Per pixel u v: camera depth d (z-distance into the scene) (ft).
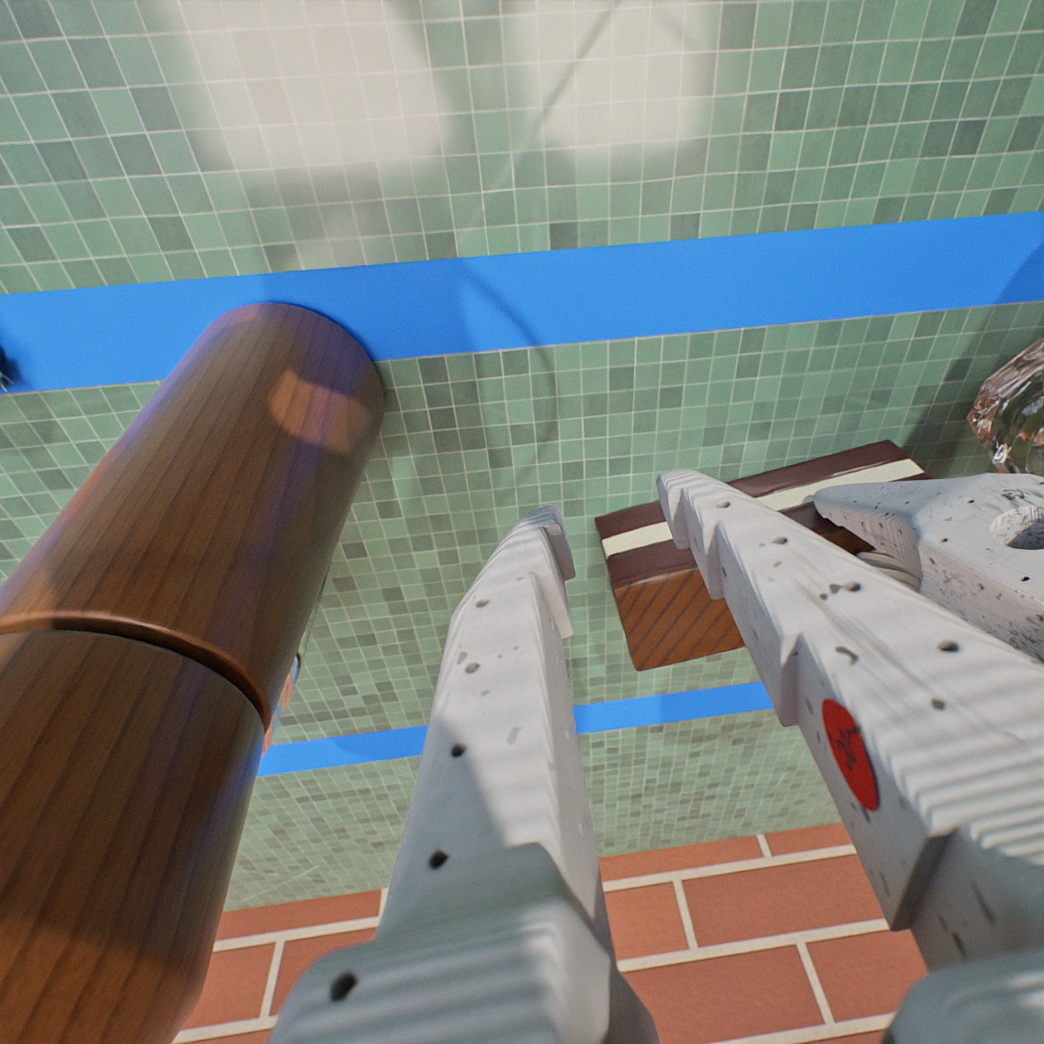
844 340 0.642
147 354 0.565
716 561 0.248
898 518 0.480
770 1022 1.626
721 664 0.999
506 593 0.233
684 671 0.999
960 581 0.414
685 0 0.447
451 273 0.550
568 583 0.831
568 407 0.655
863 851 0.175
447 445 0.667
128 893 0.201
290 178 0.489
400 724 1.001
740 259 0.573
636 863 1.966
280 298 0.547
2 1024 0.167
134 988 0.194
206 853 0.237
